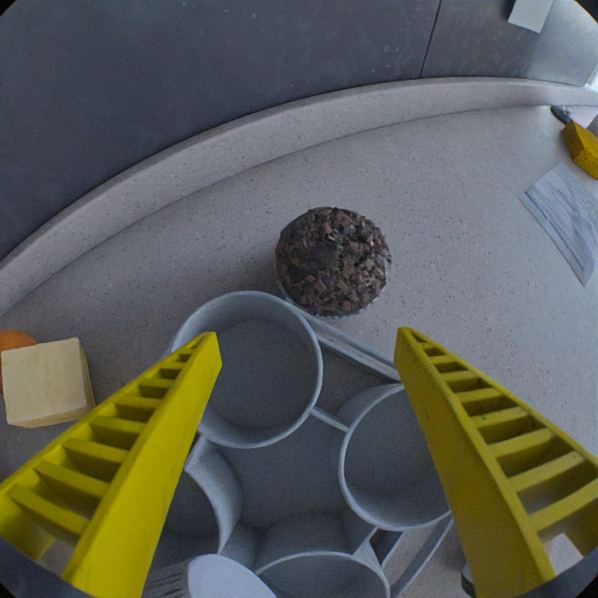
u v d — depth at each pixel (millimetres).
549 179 242
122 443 52
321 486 156
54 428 173
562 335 184
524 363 180
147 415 59
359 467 159
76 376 149
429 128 264
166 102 162
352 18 148
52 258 202
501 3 133
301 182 238
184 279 212
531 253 211
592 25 129
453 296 200
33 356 136
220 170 229
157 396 67
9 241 170
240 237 221
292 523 138
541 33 169
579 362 174
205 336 93
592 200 235
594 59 209
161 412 56
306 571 134
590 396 162
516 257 209
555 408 164
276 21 136
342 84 212
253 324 191
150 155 197
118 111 147
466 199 230
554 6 119
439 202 229
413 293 202
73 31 78
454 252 212
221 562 89
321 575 132
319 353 133
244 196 235
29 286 207
